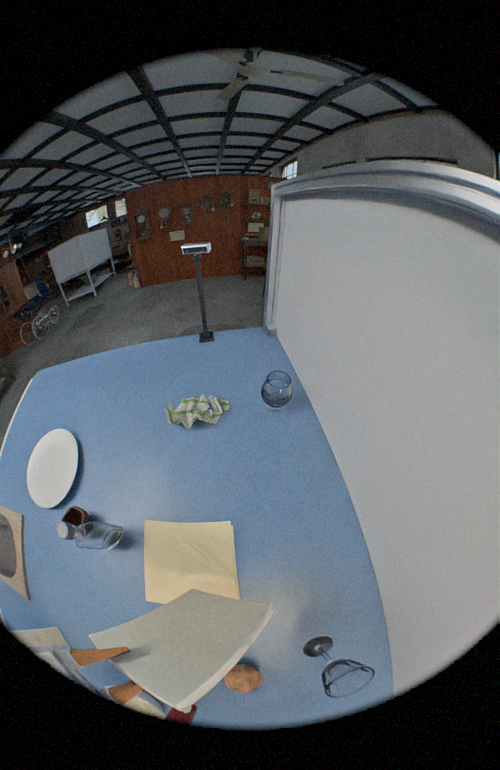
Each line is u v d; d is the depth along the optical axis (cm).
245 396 58.0
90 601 15.5
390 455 26.3
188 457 45.0
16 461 33.7
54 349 223.6
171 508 36.4
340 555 29.3
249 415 53.7
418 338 19.1
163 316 263.6
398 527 22.1
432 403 18.0
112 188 318.6
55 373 63.8
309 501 38.4
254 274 396.6
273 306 72.4
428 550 14.1
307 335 52.3
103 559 24.9
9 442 37.3
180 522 34.5
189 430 50.0
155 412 53.2
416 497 19.6
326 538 32.4
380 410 28.6
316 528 34.1
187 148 191.2
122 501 35.7
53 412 50.0
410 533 19.0
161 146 156.3
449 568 8.8
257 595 24.4
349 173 15.1
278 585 25.9
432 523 15.3
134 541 29.9
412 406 21.6
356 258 26.4
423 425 19.7
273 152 243.4
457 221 7.0
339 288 33.8
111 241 574.5
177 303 292.4
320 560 29.1
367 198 17.6
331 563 28.3
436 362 16.8
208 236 316.8
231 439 48.8
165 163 247.9
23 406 49.8
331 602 21.7
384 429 27.9
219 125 115.0
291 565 28.9
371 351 29.1
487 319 8.6
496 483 7.2
